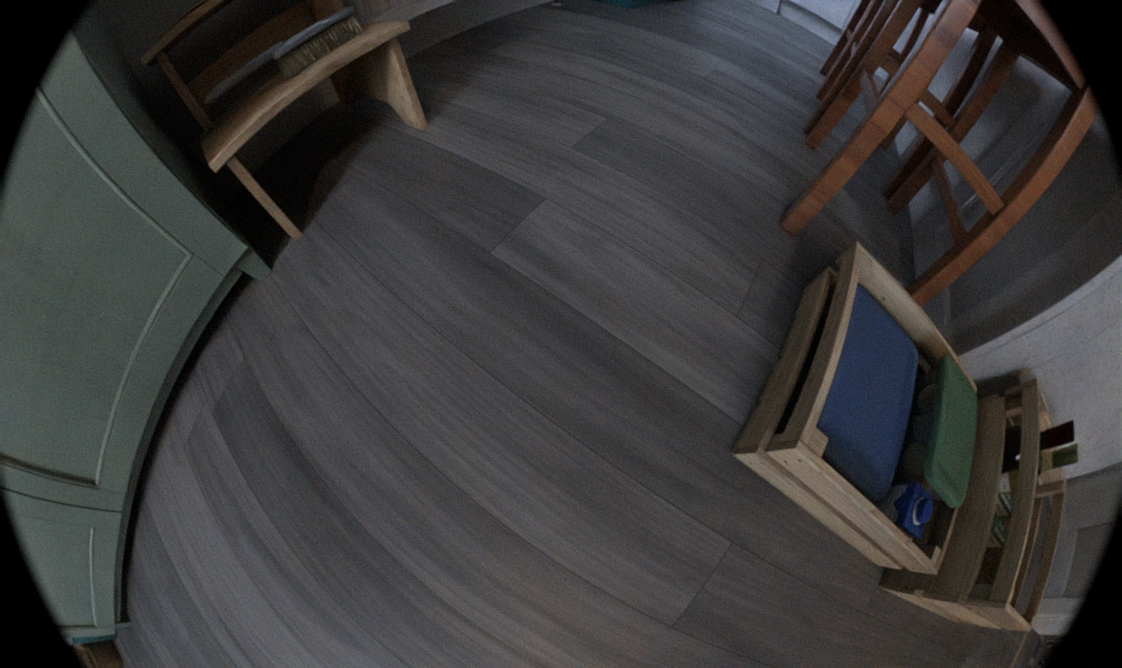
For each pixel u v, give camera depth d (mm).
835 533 307
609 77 625
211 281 318
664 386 381
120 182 110
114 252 139
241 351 384
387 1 445
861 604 258
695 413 370
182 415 336
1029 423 120
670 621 282
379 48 381
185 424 331
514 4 811
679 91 616
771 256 452
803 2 1034
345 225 464
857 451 257
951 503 181
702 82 645
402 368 383
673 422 366
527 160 508
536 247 445
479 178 493
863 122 258
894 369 289
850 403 275
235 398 357
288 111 524
